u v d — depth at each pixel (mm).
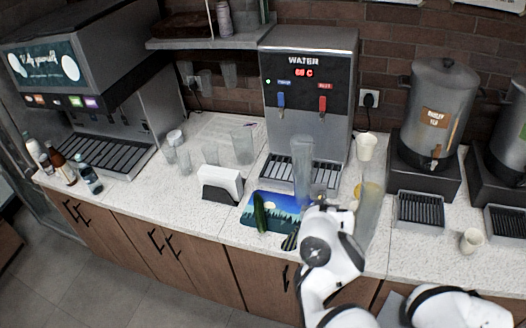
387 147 1333
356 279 1041
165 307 1823
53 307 1838
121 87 1223
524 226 905
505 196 964
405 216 1073
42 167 1444
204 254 1310
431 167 966
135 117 1448
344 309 489
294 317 1479
